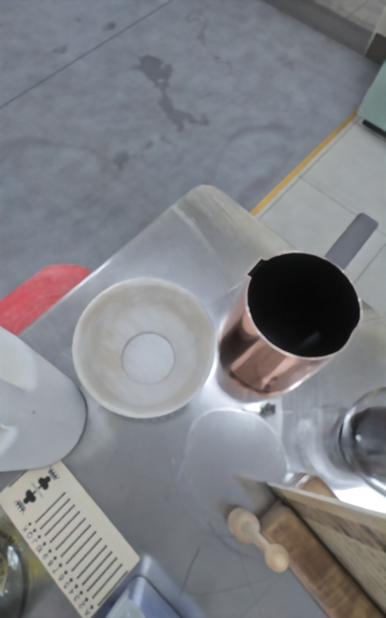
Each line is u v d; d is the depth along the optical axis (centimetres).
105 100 151.8
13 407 17.2
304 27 173.7
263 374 28.1
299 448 31.0
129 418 31.6
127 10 175.5
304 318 33.6
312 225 130.3
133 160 139.8
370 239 128.6
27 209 130.0
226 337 30.5
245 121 149.1
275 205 133.3
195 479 29.9
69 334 34.4
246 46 167.3
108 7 176.0
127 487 29.6
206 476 30.0
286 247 38.6
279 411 32.2
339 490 29.9
